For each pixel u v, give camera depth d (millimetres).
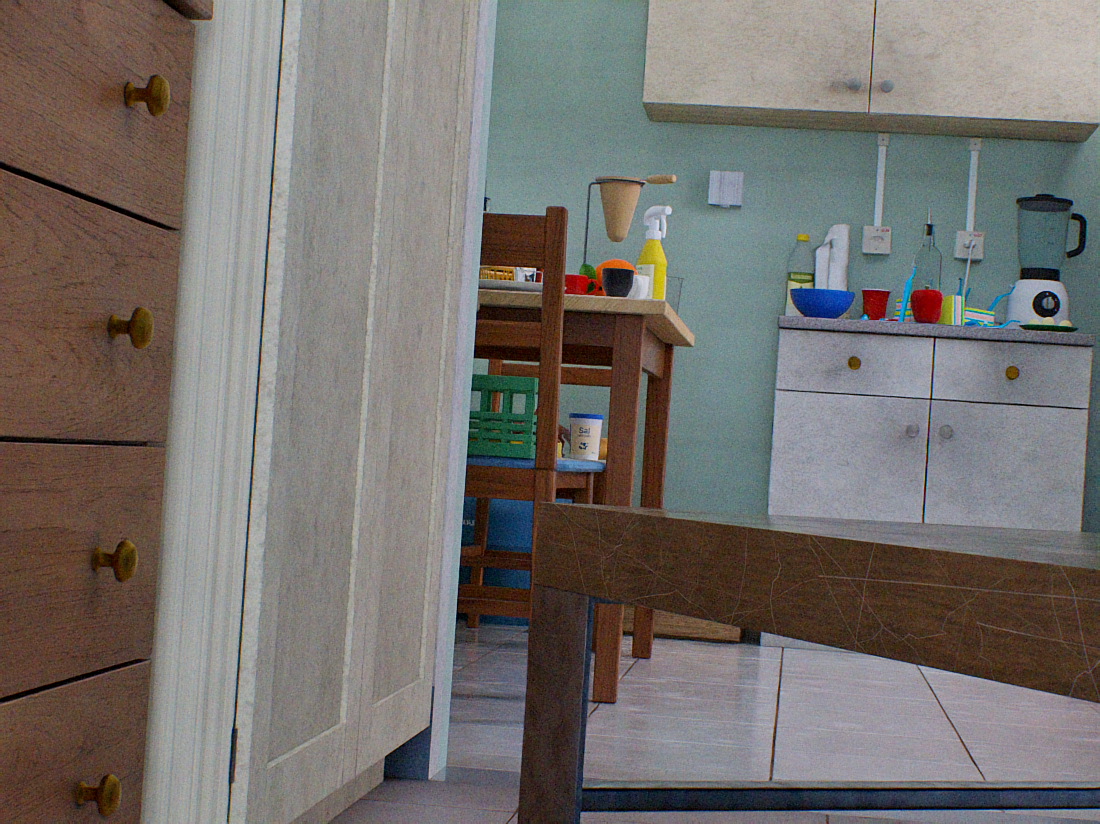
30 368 1581
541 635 935
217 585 1987
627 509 907
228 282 1993
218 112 1998
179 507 1993
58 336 1636
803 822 2863
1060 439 5487
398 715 2728
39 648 1638
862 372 5549
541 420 3716
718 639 5620
